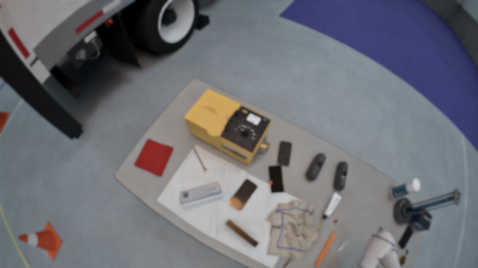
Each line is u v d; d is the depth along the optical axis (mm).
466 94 2650
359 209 825
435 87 2465
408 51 2899
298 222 795
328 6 3295
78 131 1435
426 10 6246
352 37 2768
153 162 905
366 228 776
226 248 746
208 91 913
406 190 725
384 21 3429
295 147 976
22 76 706
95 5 991
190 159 927
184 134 988
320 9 3163
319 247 746
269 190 872
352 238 757
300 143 987
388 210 812
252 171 913
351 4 3583
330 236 766
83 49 1125
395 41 2995
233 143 798
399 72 2474
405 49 2913
